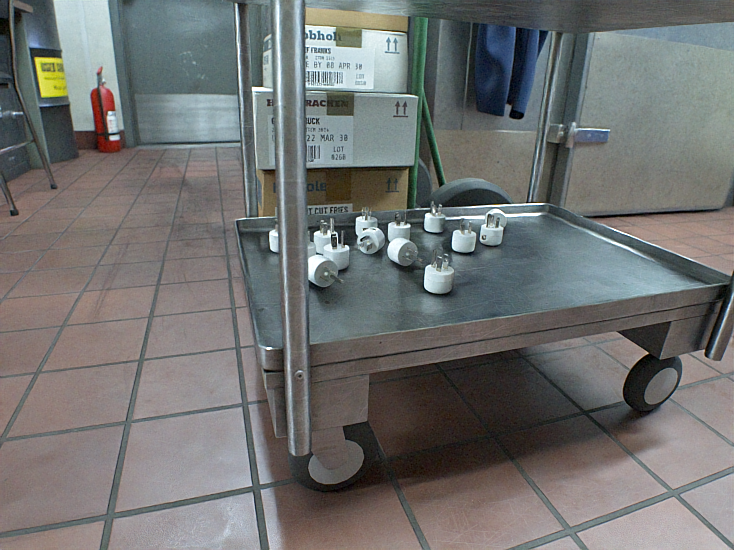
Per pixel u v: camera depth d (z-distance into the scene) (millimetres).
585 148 1535
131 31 2765
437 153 941
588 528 476
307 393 383
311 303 508
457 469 551
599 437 608
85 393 652
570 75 1485
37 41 2167
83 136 2803
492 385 712
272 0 271
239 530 463
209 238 1311
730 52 1581
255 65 3067
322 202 877
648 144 1616
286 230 324
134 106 2929
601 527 477
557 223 848
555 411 657
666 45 1483
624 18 583
